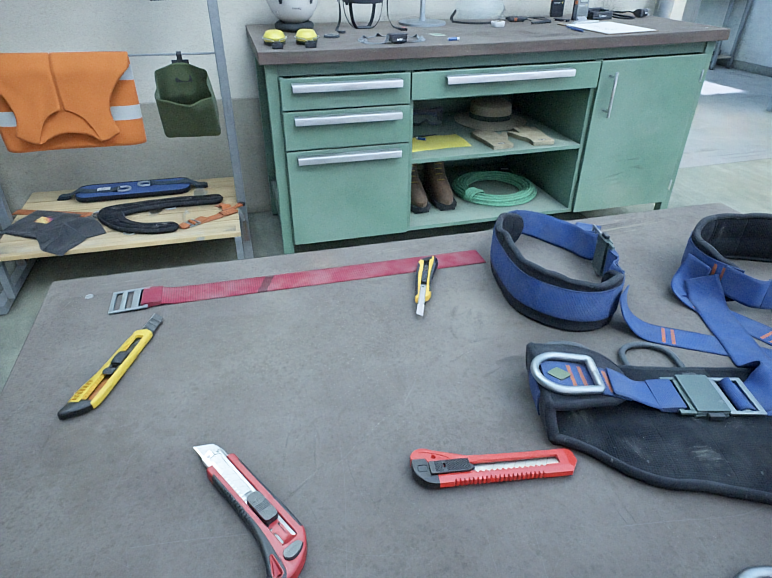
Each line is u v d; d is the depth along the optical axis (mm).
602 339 748
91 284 863
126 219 2202
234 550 491
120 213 2239
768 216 886
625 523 515
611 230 1027
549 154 2597
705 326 774
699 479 539
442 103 2783
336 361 707
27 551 493
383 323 777
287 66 1928
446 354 720
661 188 2562
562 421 598
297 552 471
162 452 583
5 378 1776
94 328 767
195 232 2155
